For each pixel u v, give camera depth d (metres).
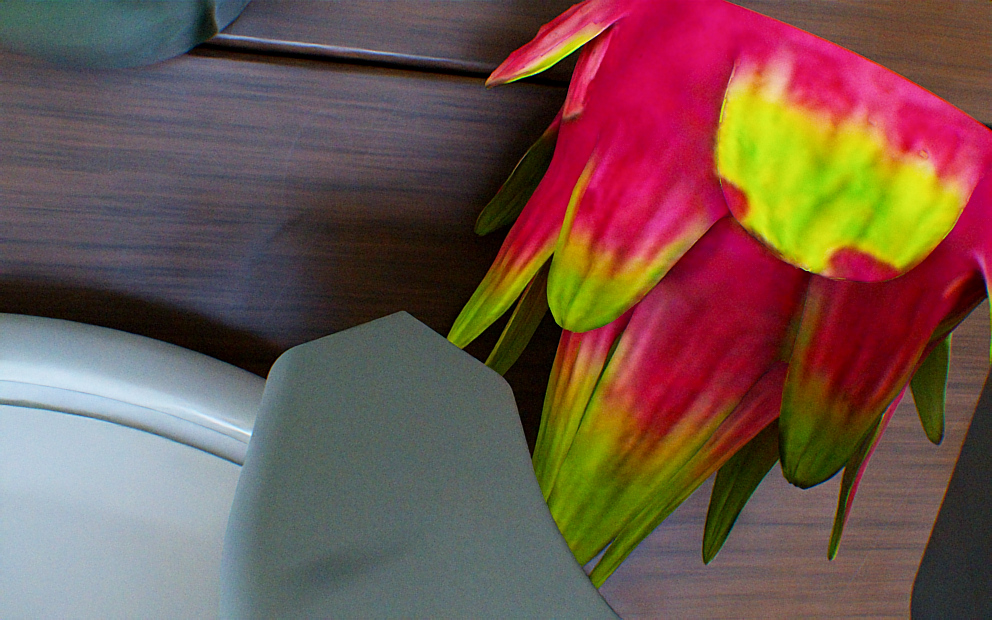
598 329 0.167
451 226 0.207
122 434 0.157
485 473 0.072
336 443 0.079
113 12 0.131
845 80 0.125
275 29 0.193
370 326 0.102
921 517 0.243
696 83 0.138
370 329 0.101
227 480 0.161
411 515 0.068
